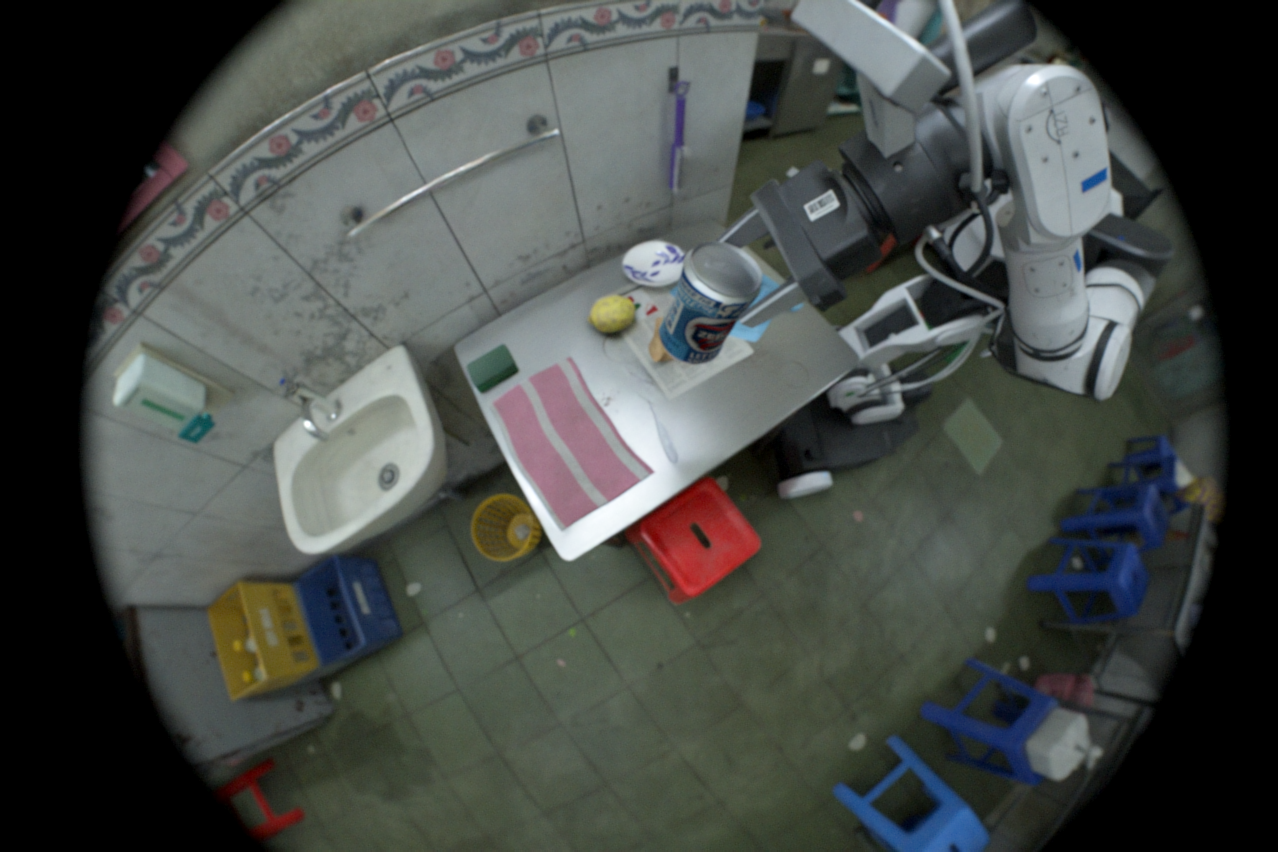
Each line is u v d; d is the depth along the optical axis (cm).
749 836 88.3
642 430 66.0
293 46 18.3
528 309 76.1
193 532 54.5
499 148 46.7
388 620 112.1
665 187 73.9
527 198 58.1
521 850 85.2
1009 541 124.3
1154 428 142.8
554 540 59.2
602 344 72.5
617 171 63.6
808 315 75.2
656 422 65.8
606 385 69.2
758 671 112.7
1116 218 24.2
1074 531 123.1
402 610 118.8
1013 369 31.8
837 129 244.7
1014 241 17.6
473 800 92.4
